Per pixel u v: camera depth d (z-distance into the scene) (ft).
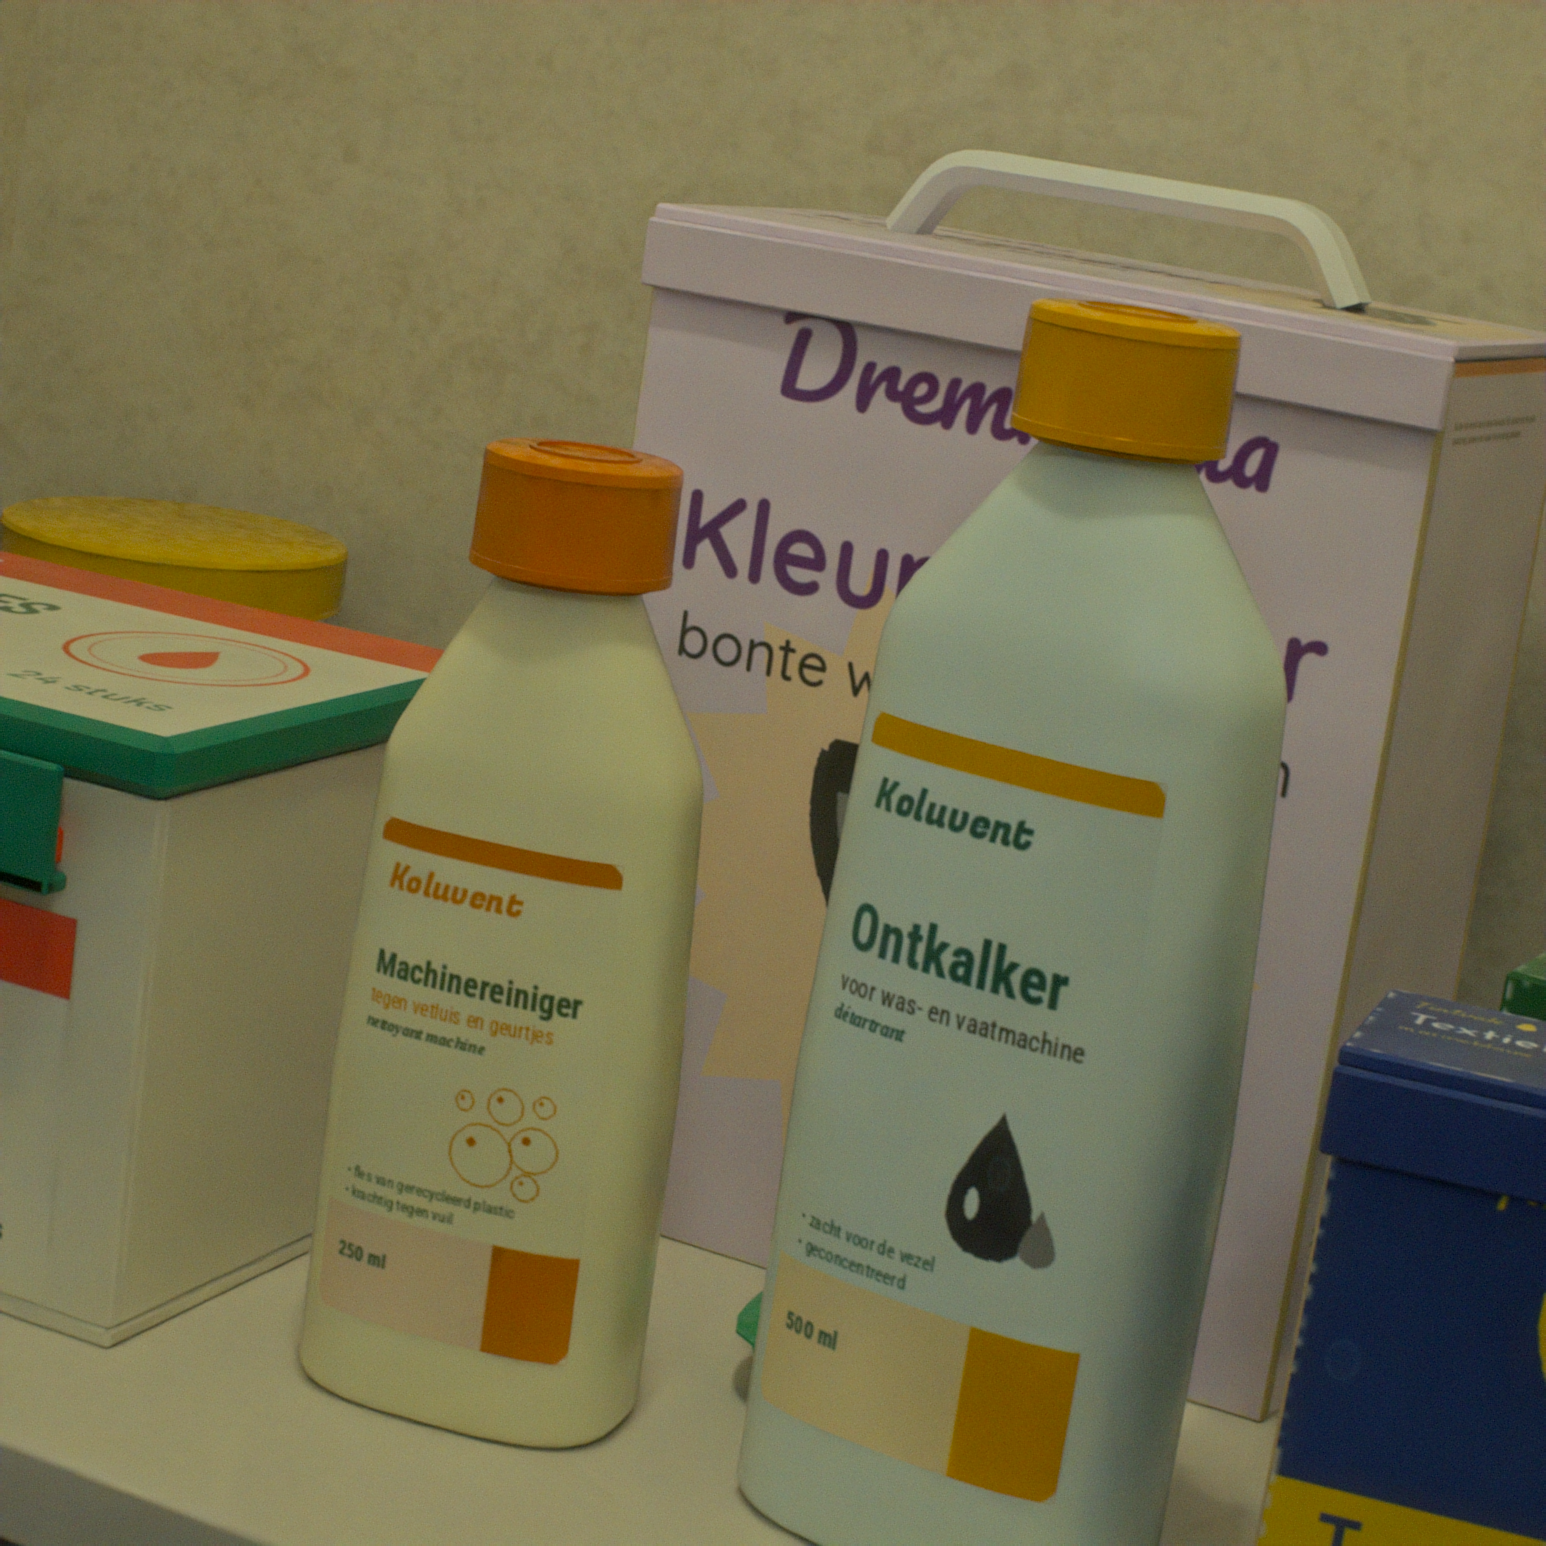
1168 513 1.862
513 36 2.837
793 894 2.390
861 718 2.350
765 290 2.335
